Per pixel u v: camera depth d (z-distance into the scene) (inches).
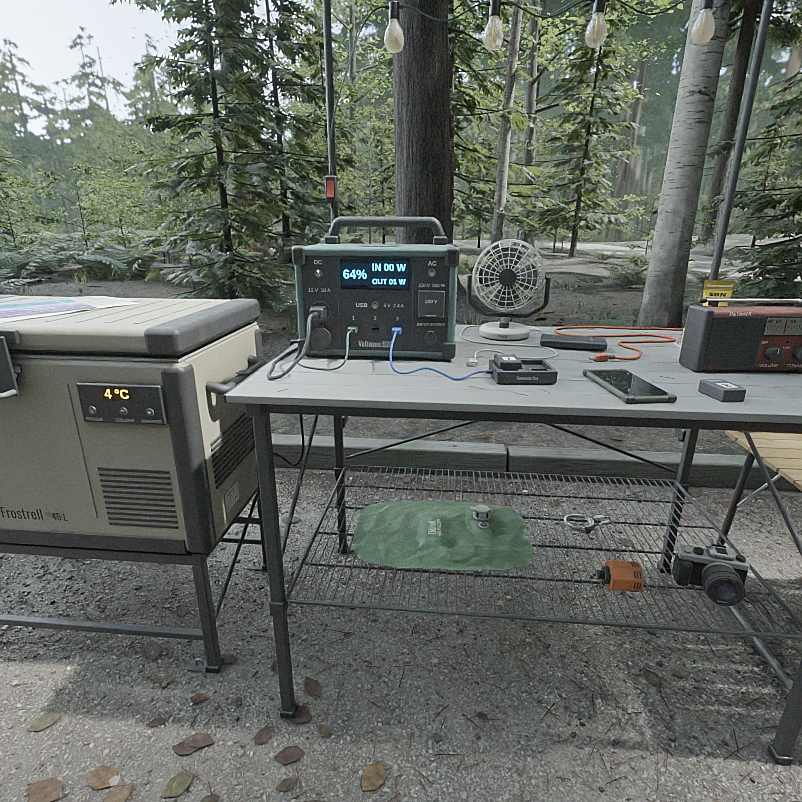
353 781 36.66
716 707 42.44
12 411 38.43
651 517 70.25
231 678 44.97
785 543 64.58
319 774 37.12
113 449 38.68
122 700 42.84
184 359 36.79
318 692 43.49
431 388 32.55
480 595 55.23
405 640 49.18
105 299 48.45
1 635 49.53
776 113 154.53
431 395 31.20
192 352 37.98
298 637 49.49
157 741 39.45
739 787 36.38
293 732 40.19
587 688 44.14
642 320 133.49
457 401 30.15
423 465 81.72
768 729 40.60
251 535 65.77
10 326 36.41
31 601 54.07
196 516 39.79
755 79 44.52
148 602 54.00
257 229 152.10
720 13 110.57
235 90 162.47
